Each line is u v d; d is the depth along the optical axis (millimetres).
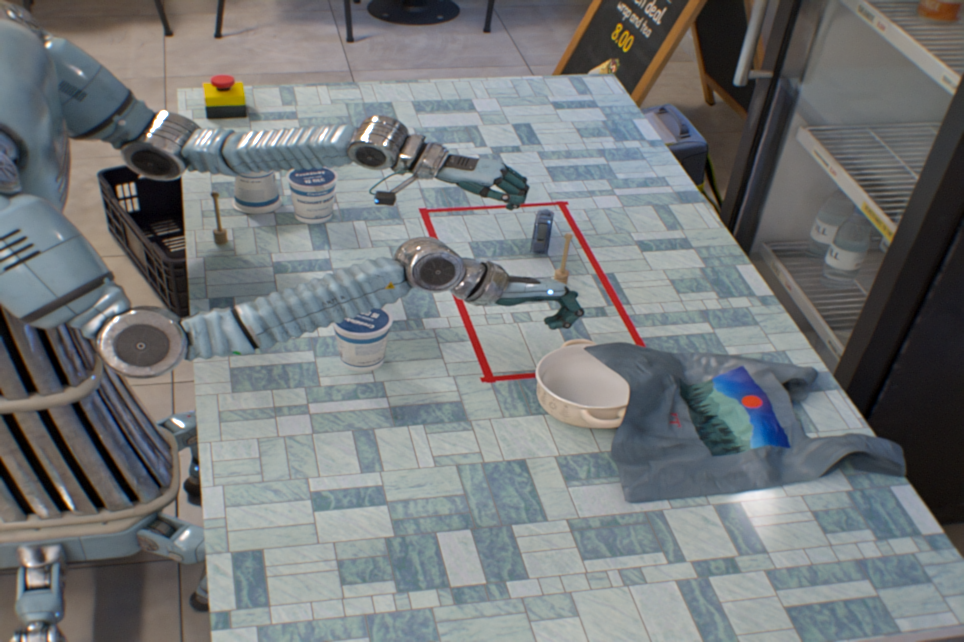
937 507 2294
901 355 1910
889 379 1954
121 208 2877
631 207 1994
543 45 4193
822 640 1283
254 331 1355
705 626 1292
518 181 1655
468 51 4121
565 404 1500
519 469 1476
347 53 4060
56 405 1732
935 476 2205
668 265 1858
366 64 3996
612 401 1576
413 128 2181
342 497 1423
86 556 1977
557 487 1454
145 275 2923
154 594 2156
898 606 1327
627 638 1274
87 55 1666
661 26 3178
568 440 1523
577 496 1443
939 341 1898
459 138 2159
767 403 1570
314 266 1809
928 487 2231
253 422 1521
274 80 3866
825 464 1476
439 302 1750
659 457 1489
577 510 1424
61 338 1678
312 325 1377
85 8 4272
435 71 3978
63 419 1767
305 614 1279
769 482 1470
